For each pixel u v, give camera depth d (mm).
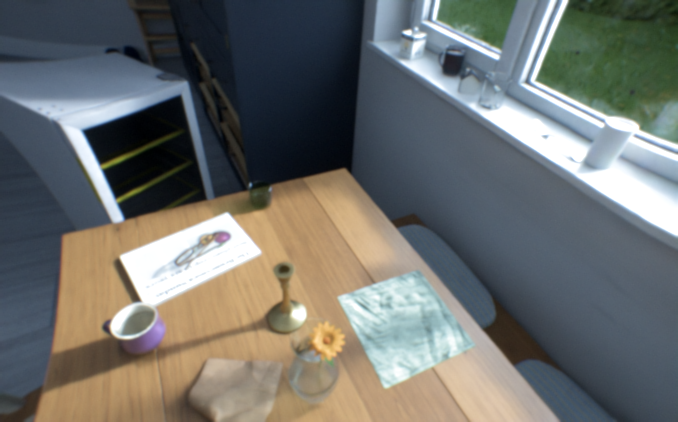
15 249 1927
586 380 1149
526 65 1252
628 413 1072
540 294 1212
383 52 1592
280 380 774
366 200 1233
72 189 1564
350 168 2217
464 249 1491
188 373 771
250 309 893
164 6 3536
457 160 1388
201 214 1124
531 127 1164
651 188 957
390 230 1134
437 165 1499
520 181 1162
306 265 1006
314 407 740
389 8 1611
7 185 2267
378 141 1863
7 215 2093
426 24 1584
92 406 721
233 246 1022
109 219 1534
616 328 1017
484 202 1323
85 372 764
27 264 1863
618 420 1105
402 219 1644
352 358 821
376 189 2018
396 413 744
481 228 1372
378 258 1045
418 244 1480
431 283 993
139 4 3476
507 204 1233
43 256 1901
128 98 1407
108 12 3544
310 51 1666
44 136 1373
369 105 1849
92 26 3556
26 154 1577
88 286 909
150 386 748
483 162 1277
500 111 1233
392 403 757
